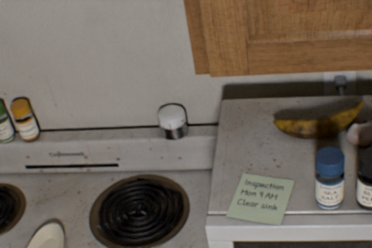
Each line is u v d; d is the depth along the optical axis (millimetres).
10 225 1386
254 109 1179
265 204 989
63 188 1462
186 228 1314
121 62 1342
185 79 1354
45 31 1308
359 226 932
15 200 1451
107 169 1474
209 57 901
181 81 1359
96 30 1293
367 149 909
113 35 1297
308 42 866
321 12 834
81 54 1339
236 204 999
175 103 1402
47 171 1502
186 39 1285
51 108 1452
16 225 1388
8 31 1317
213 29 869
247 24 861
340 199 948
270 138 1110
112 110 1436
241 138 1121
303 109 1158
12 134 1454
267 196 1001
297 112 1154
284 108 1168
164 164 1442
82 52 1335
